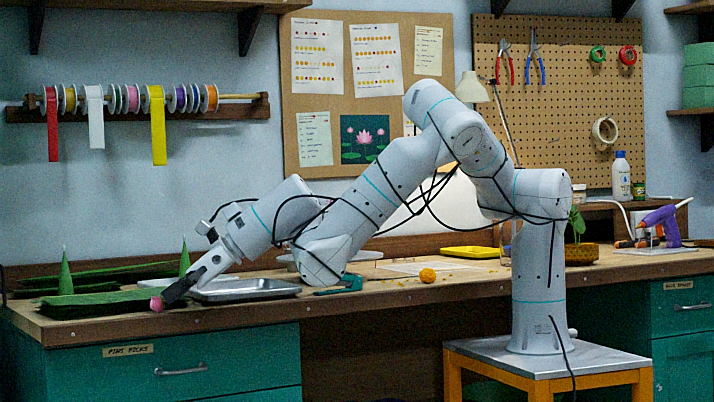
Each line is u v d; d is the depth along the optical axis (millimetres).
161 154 2895
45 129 2866
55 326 2199
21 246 2844
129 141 2970
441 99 2220
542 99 3584
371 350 3308
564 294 2517
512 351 2514
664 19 3851
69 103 2791
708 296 3093
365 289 2605
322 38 3222
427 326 3399
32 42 2807
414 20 3367
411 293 2582
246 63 3123
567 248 2916
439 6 3419
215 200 3089
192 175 3056
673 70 3876
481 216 3510
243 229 2279
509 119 3525
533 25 3561
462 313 3458
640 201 3580
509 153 3528
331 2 3244
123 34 2956
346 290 2557
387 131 3330
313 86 3212
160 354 2351
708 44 3716
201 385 2396
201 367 2356
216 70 3082
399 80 3346
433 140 2186
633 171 3771
